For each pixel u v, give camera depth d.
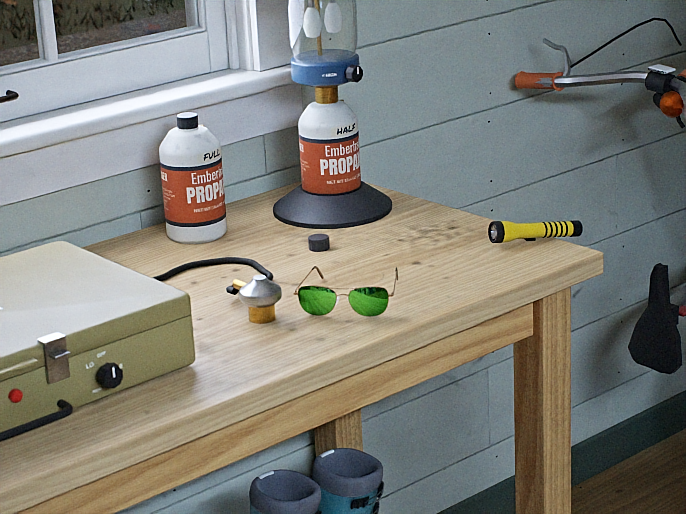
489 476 3.430
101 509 1.990
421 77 3.020
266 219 2.658
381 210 2.639
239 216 2.679
